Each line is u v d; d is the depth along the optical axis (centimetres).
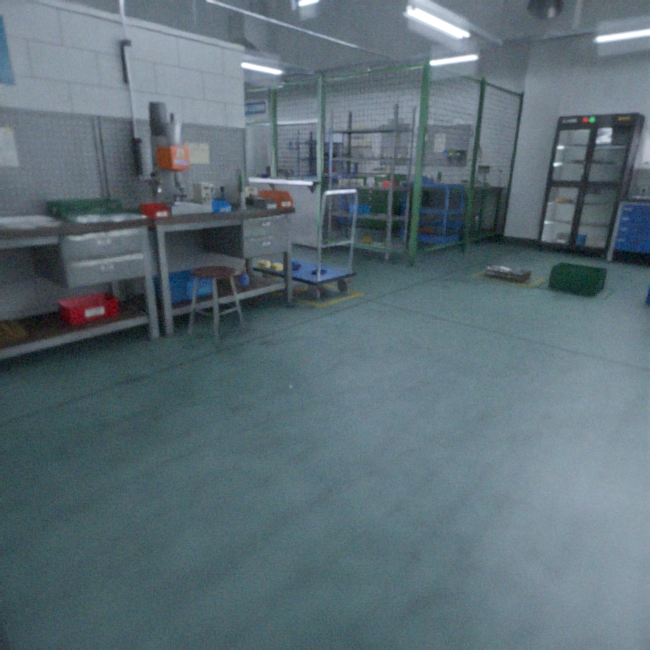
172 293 323.6
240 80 375.8
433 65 477.6
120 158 315.6
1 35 255.5
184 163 304.7
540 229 649.7
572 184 609.7
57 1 270.3
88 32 286.8
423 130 489.4
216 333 298.9
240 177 355.7
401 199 769.6
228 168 382.6
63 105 285.8
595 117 575.1
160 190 314.6
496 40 566.0
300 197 633.9
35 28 266.3
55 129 282.6
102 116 299.8
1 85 260.6
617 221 566.5
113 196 316.7
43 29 269.3
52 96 280.3
